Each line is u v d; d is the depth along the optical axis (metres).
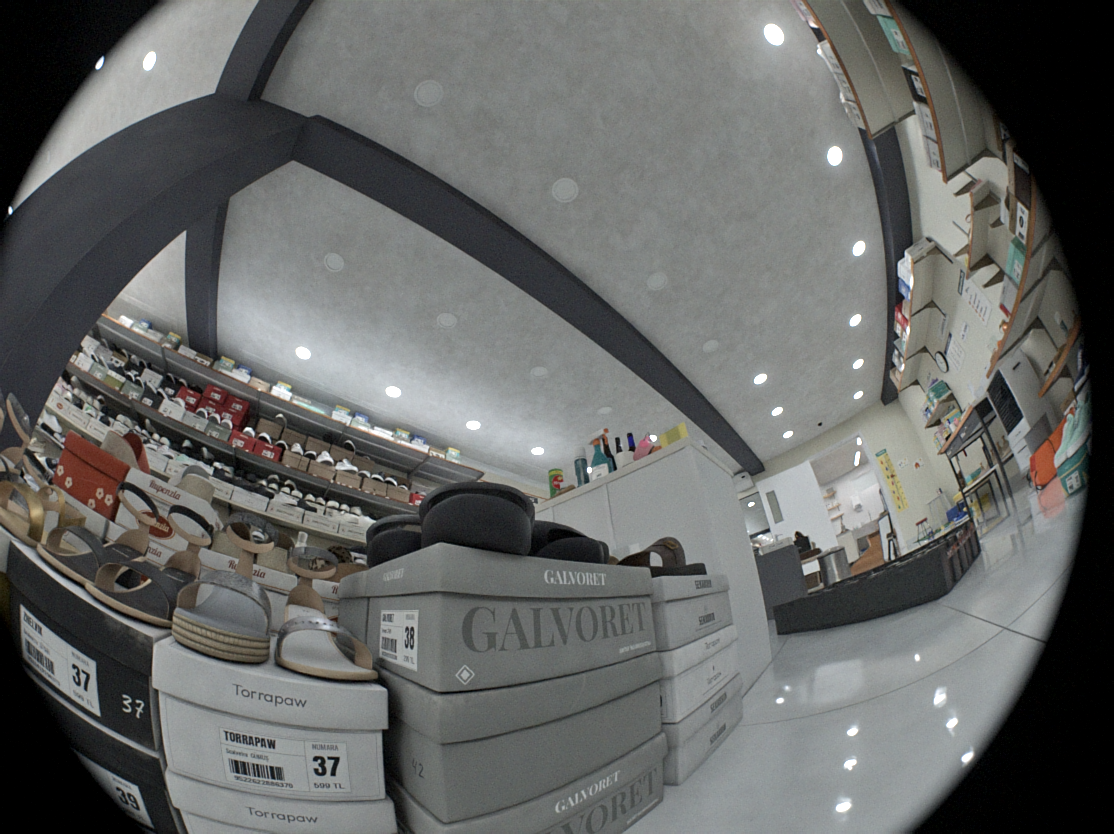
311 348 2.641
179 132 0.475
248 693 0.121
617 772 0.202
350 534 2.372
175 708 0.074
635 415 3.748
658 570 0.459
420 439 3.740
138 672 0.072
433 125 1.325
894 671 0.236
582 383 3.254
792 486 4.471
